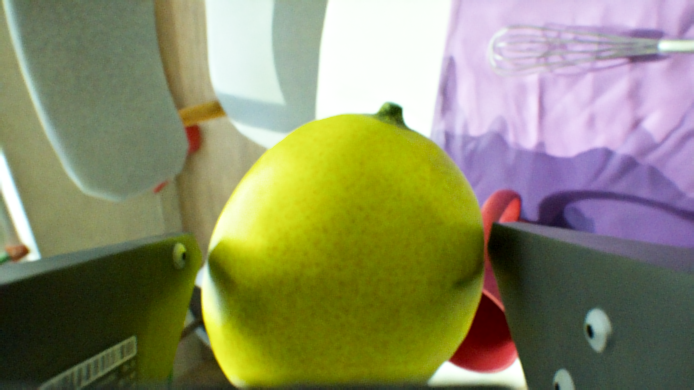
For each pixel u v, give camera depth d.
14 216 1.704
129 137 0.813
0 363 0.056
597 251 0.068
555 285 0.083
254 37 0.844
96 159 0.778
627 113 0.299
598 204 0.333
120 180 0.796
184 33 1.703
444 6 0.342
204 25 1.622
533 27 0.287
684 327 0.050
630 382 0.061
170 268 0.108
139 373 0.091
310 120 0.846
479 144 0.368
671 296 0.052
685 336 0.050
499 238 0.115
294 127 0.878
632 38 0.271
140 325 0.092
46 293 0.065
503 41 0.327
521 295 0.101
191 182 2.082
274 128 0.914
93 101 0.773
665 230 0.313
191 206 2.165
